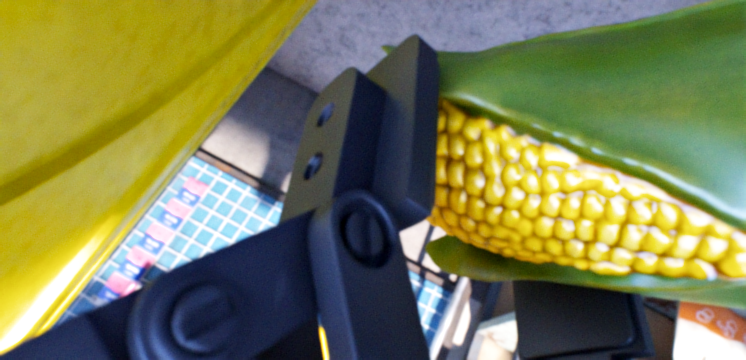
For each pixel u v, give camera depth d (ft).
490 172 0.274
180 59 1.905
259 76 5.190
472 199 0.289
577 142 0.241
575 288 0.367
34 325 1.856
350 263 0.170
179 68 1.954
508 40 3.474
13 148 1.216
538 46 0.289
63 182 1.461
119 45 1.397
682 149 0.222
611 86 0.245
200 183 4.328
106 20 1.257
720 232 0.223
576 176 0.248
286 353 0.215
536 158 0.259
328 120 0.253
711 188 0.217
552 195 0.259
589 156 0.242
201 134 2.510
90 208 1.804
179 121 2.188
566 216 0.259
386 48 0.325
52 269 1.818
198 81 2.094
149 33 1.526
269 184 4.642
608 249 0.260
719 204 0.216
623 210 0.241
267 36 2.721
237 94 2.735
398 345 0.170
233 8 2.126
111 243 2.167
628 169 0.233
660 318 4.718
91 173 1.616
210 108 2.432
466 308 4.454
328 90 0.278
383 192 0.214
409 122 0.226
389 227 0.195
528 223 0.275
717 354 3.871
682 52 0.242
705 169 0.218
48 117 1.279
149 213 4.146
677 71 0.235
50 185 1.394
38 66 1.112
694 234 0.230
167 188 4.277
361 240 0.185
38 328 1.924
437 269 4.573
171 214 4.136
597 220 0.252
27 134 1.236
